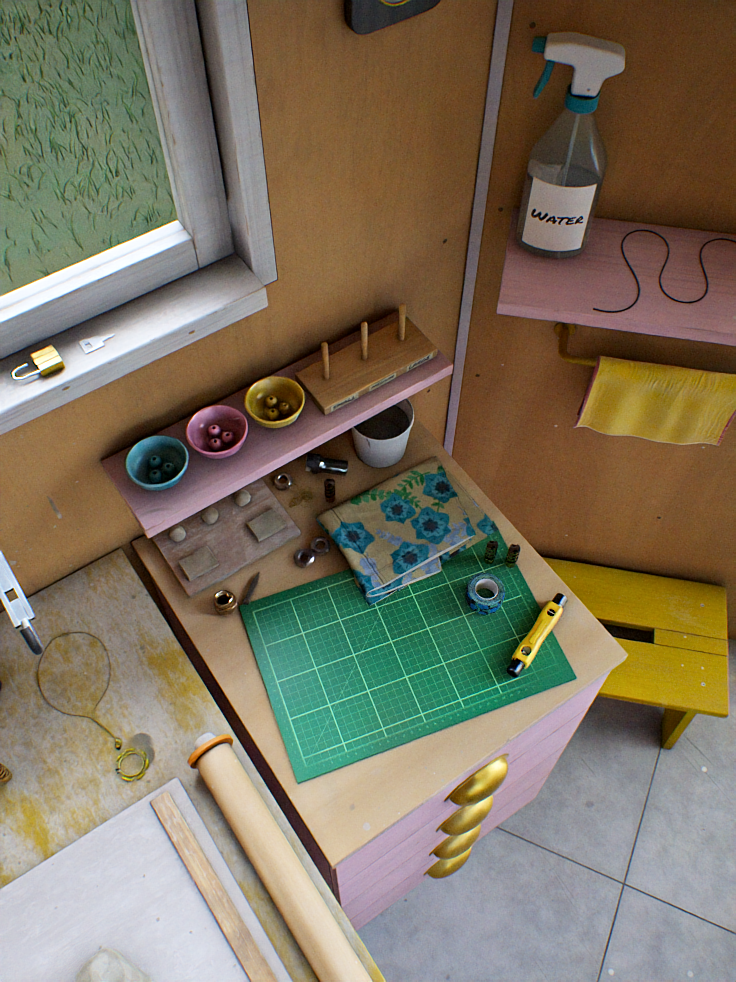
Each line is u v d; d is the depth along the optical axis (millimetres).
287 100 857
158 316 956
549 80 978
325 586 1183
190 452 1070
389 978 1604
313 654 1132
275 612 1163
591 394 1281
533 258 1071
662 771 1796
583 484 1581
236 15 764
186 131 855
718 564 1711
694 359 1281
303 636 1145
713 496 1538
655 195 1071
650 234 1092
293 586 1186
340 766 1056
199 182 906
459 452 1572
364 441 1230
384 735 1076
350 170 970
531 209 1024
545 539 1755
